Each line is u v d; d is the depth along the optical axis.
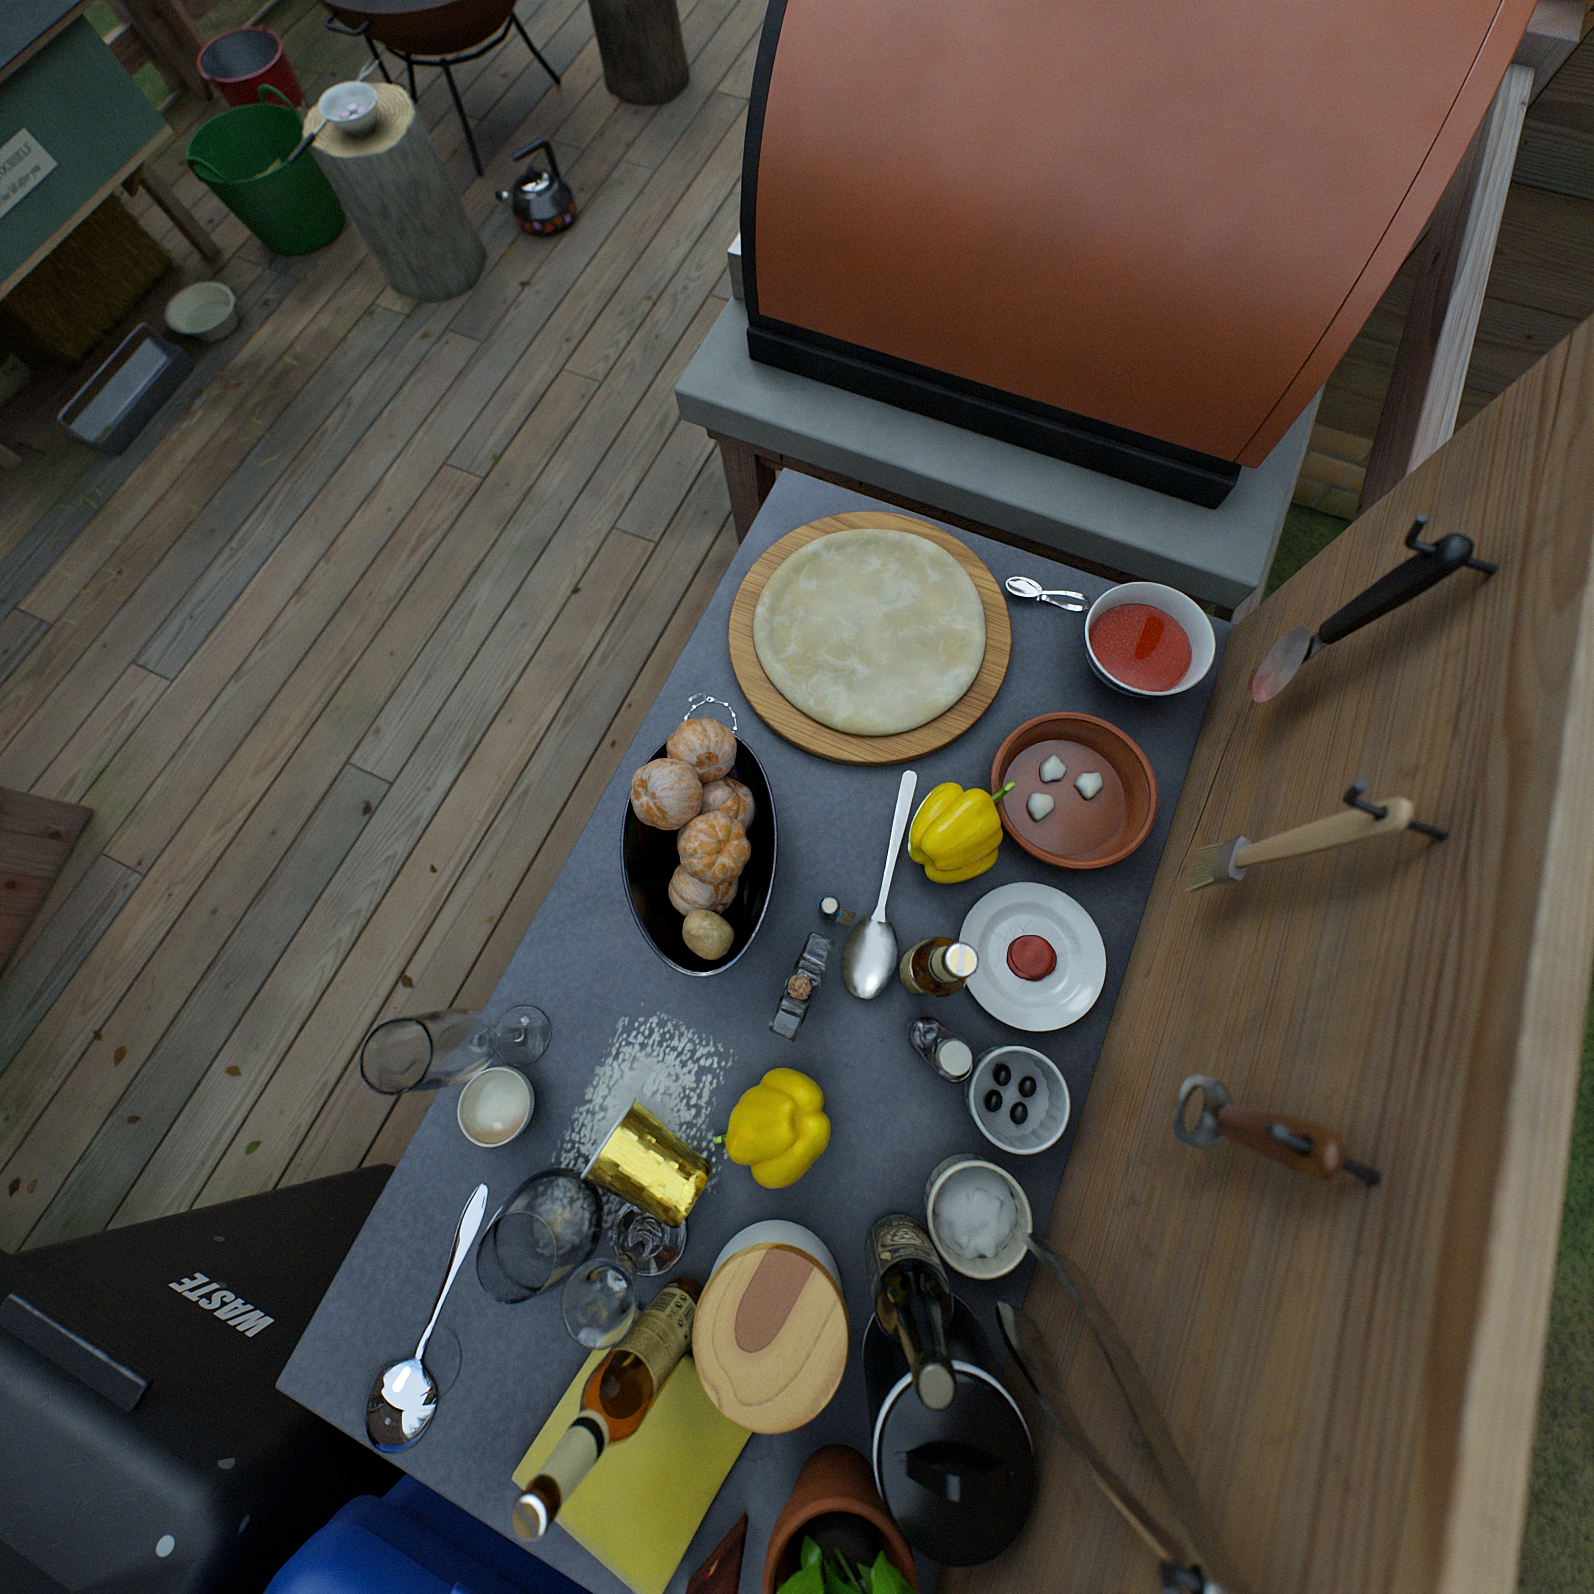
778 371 0.990
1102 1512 0.406
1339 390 1.593
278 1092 1.528
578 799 1.709
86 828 1.727
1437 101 0.614
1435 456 0.528
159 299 2.267
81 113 1.697
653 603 1.868
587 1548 0.563
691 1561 0.567
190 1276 0.880
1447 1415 0.253
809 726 0.764
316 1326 0.625
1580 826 0.308
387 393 2.117
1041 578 0.830
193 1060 1.554
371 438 2.067
